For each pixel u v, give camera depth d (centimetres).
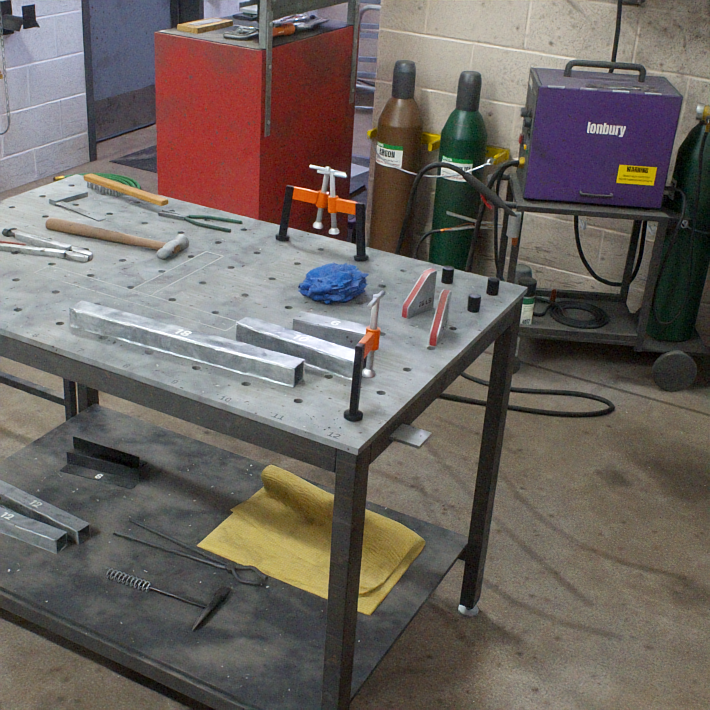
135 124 616.6
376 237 432.7
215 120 375.7
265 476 260.7
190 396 176.6
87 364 186.1
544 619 261.1
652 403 362.7
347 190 440.5
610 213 346.4
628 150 340.4
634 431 345.1
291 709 201.9
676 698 239.9
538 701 236.6
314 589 232.7
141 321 190.2
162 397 180.4
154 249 230.9
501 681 241.4
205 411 176.9
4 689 230.3
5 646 241.8
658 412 357.3
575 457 328.8
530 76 355.2
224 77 367.2
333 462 167.8
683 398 367.2
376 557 242.0
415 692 236.8
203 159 384.6
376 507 262.2
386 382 183.4
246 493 264.2
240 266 225.3
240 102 368.0
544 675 243.9
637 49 377.6
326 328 193.4
